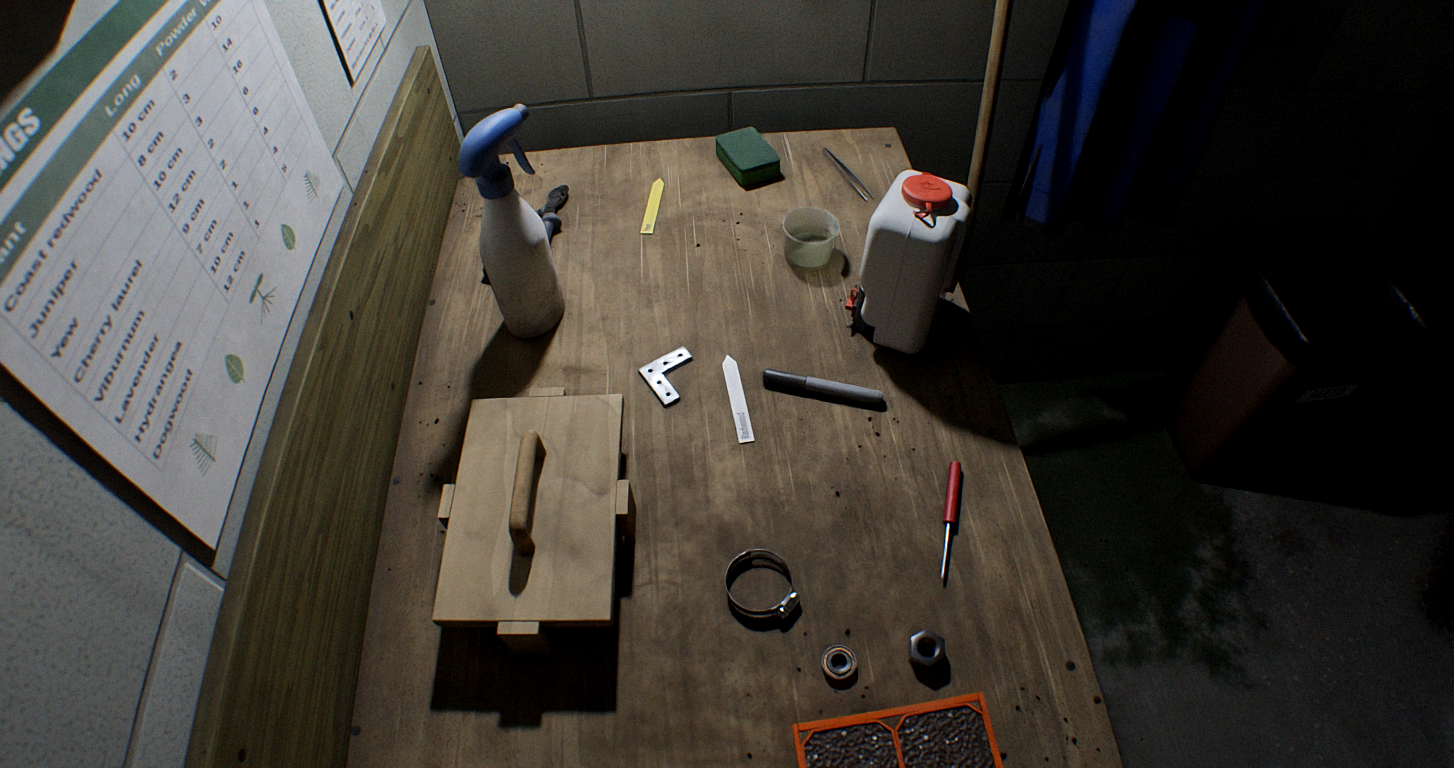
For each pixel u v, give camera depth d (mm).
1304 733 1342
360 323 724
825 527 735
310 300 667
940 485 763
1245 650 1467
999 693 628
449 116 1052
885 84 1211
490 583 638
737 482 768
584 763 595
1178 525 1666
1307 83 1246
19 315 322
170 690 413
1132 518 1683
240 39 541
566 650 658
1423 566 1558
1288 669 1432
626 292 937
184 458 457
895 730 564
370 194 764
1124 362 1919
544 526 674
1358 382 1419
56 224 350
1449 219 2417
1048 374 1924
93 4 377
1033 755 592
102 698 354
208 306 498
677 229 1010
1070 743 597
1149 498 1715
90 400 372
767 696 632
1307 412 1501
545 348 881
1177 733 1368
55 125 347
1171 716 1391
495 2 1031
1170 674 1446
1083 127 1182
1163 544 1637
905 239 753
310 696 547
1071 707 617
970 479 766
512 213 770
